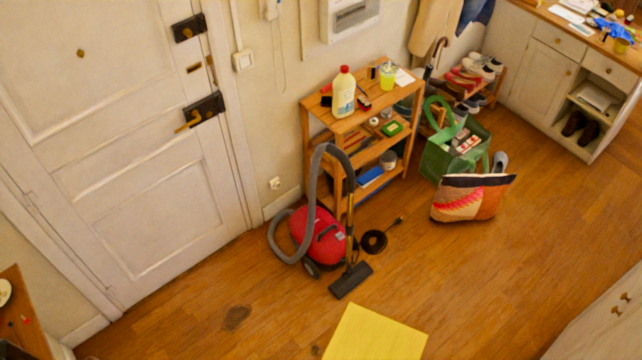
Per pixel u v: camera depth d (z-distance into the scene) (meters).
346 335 1.641
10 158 1.369
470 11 2.495
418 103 2.364
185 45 1.580
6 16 1.099
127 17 1.363
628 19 2.530
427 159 2.774
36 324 1.376
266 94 2.030
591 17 2.585
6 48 1.154
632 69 2.299
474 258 2.507
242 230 2.616
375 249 2.558
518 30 2.844
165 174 1.921
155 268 2.280
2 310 1.404
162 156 1.845
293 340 2.238
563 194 2.774
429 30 2.381
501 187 2.370
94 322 2.194
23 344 1.329
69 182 1.606
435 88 2.774
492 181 2.356
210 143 1.989
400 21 2.343
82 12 1.251
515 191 2.800
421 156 3.003
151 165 1.834
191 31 1.531
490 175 2.357
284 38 1.882
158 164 1.857
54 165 1.510
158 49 1.521
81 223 1.761
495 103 3.331
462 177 2.349
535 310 2.290
